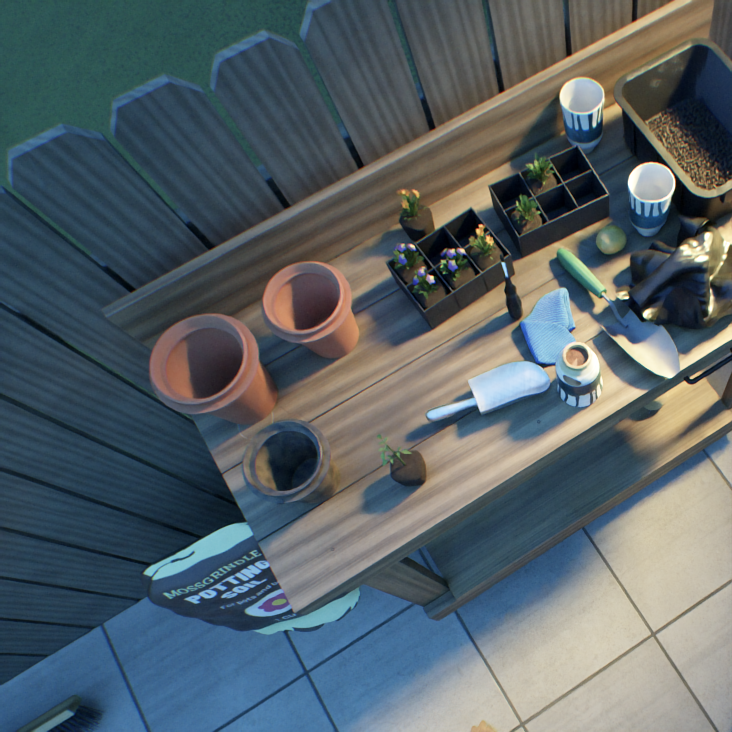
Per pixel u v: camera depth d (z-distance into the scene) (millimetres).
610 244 1071
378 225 1108
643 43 1109
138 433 1298
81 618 1742
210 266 987
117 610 1814
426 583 1493
